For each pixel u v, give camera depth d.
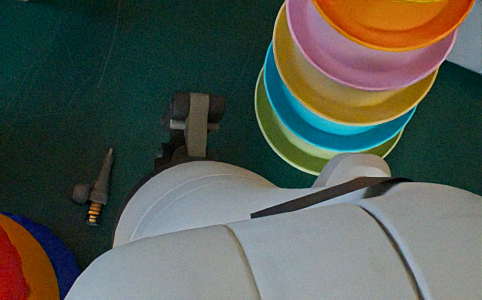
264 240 0.139
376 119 0.403
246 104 0.509
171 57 0.516
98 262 0.144
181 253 0.137
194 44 0.520
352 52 0.346
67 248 0.475
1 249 0.339
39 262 0.398
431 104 0.512
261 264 0.133
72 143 0.499
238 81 0.513
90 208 0.481
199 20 0.525
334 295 0.127
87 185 0.482
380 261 0.133
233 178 0.250
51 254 0.451
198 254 0.136
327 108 0.406
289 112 0.455
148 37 0.520
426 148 0.505
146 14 0.525
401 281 0.130
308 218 0.146
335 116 0.404
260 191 0.220
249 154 0.501
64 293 0.444
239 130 0.504
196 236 0.143
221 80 0.513
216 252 0.136
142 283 0.131
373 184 0.178
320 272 0.131
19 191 0.490
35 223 0.470
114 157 0.497
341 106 0.406
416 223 0.140
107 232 0.485
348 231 0.140
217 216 0.214
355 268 0.131
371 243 0.136
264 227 0.144
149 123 0.504
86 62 0.514
